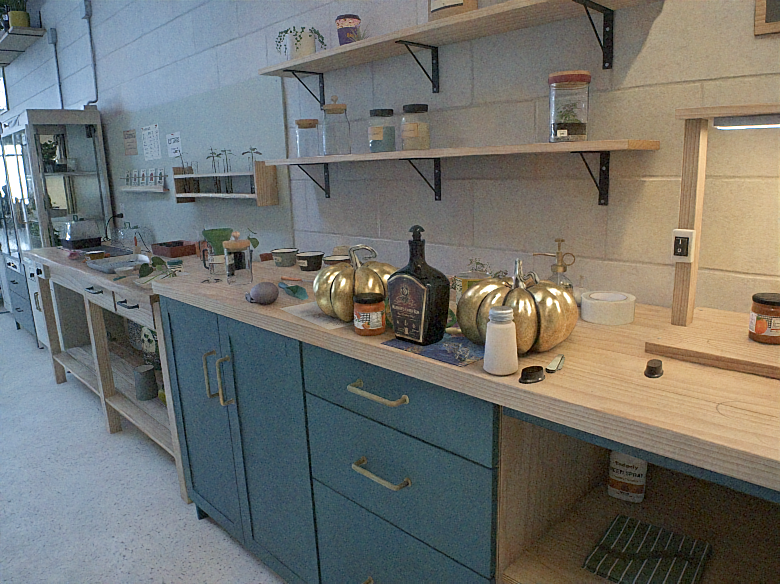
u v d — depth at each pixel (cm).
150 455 253.5
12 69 517.0
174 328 180.9
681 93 117.8
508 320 88.9
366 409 116.1
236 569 177.9
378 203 191.0
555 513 114.6
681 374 87.8
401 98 174.8
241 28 229.8
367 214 196.0
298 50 185.0
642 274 131.5
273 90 219.5
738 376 85.8
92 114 353.4
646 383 85.0
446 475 102.8
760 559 100.1
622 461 119.7
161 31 281.3
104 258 261.8
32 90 476.1
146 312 204.8
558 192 143.1
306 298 149.3
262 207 240.4
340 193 204.1
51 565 179.9
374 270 125.4
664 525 112.2
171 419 208.6
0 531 197.9
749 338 96.7
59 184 447.5
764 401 76.5
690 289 103.8
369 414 115.7
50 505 214.6
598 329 113.1
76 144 397.9
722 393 79.9
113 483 230.4
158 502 216.3
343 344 115.4
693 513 115.4
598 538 109.6
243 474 163.5
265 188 225.5
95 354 267.0
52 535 195.9
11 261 438.8
